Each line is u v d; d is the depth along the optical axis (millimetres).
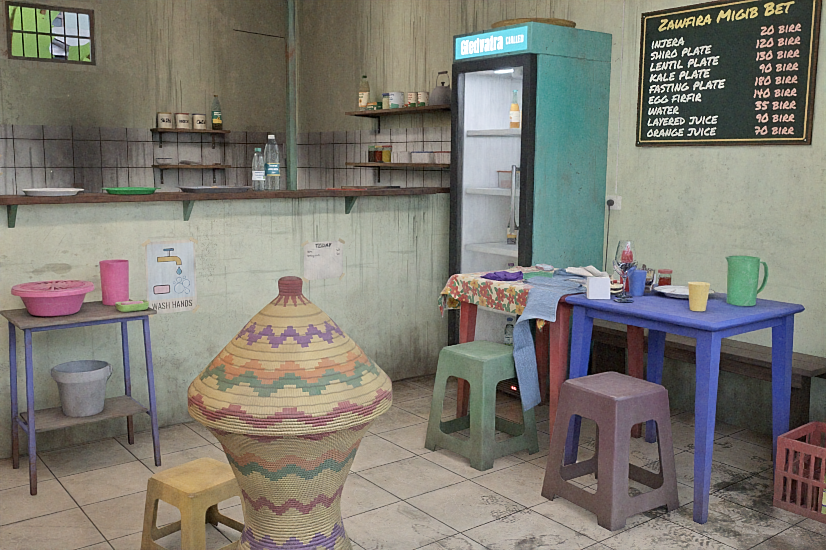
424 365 4756
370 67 6085
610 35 4274
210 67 6484
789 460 2923
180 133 6387
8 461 3364
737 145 3753
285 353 2027
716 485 3169
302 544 2129
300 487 2078
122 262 3318
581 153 4241
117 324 3619
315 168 6830
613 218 4377
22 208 3325
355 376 2069
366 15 6073
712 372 2772
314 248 4200
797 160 3548
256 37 6696
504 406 4169
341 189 4220
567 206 4222
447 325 4830
